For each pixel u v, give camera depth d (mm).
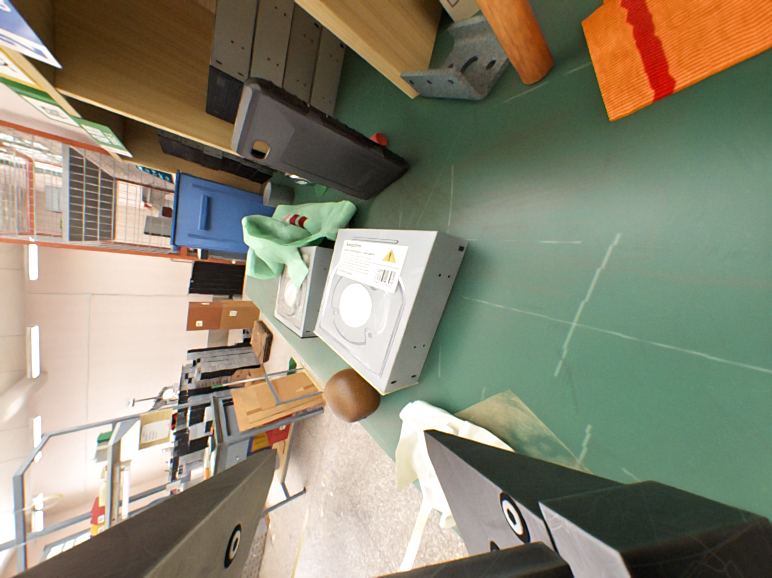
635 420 108
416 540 1155
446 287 184
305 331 324
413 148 237
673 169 105
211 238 535
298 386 2110
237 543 60
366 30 185
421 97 234
